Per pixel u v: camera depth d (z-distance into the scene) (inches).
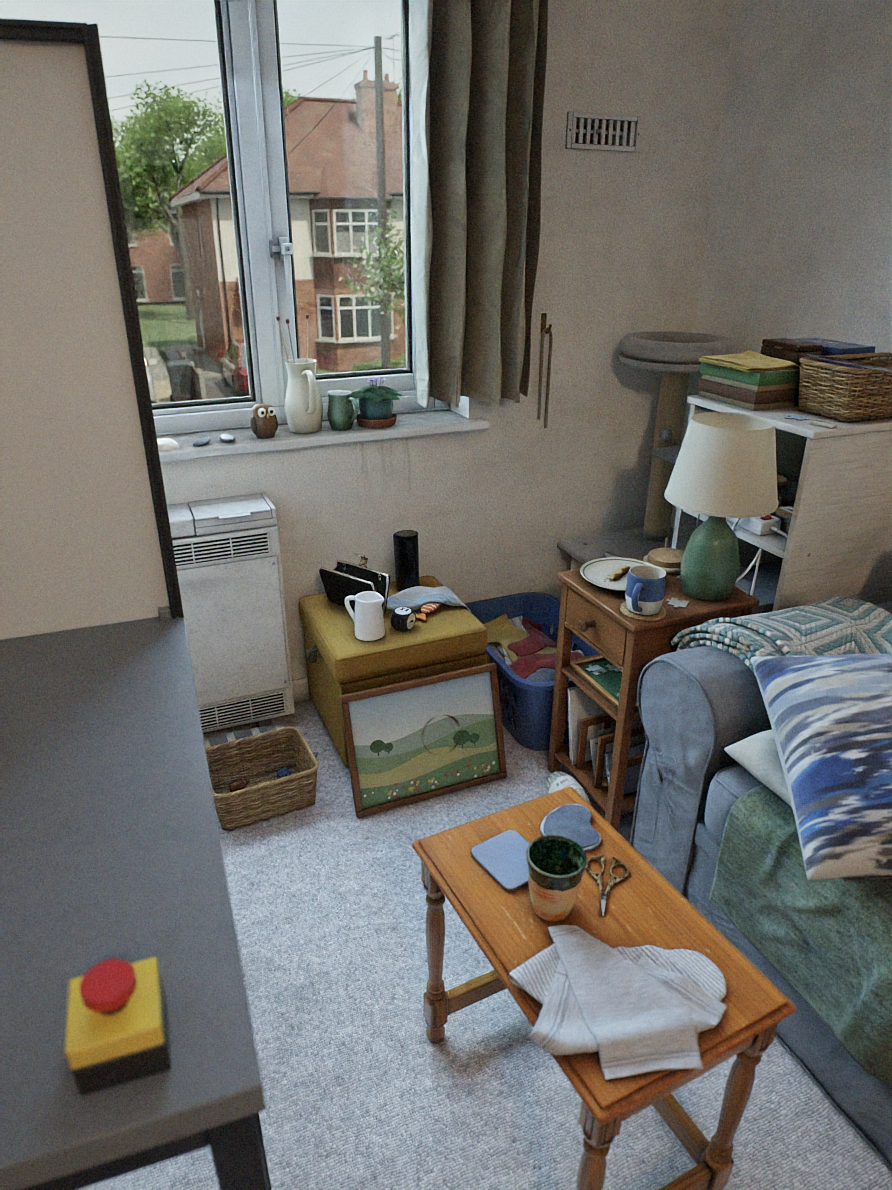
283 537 89.09
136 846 32.60
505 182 75.83
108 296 43.51
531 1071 54.54
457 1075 54.30
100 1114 22.51
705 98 87.64
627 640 67.05
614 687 74.93
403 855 73.80
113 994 22.71
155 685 44.19
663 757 63.18
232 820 76.02
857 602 65.70
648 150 87.52
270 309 83.98
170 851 32.35
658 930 42.71
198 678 84.33
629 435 102.09
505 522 99.98
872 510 71.10
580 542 101.64
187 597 80.23
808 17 76.47
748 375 70.79
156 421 83.99
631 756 72.89
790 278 84.39
